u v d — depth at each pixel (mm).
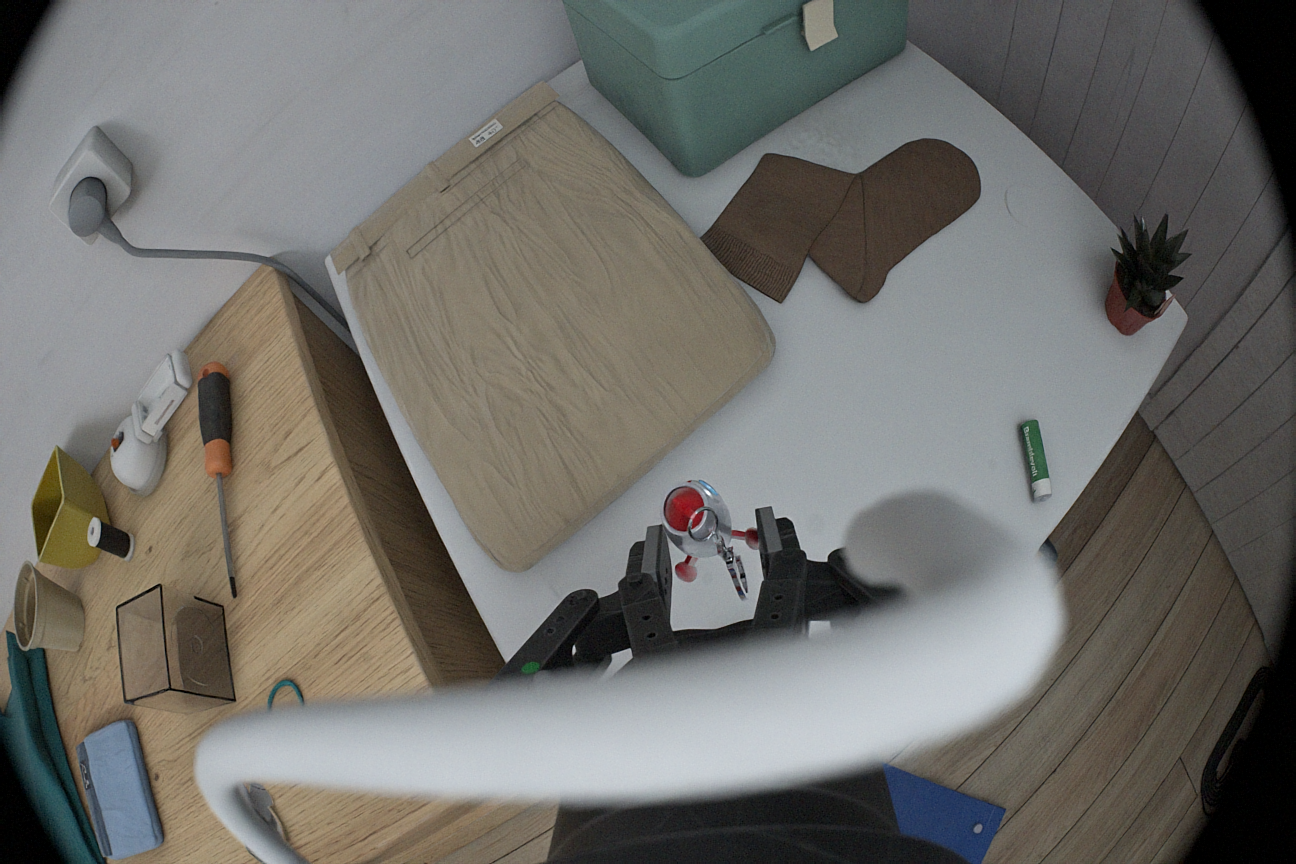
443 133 604
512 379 444
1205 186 645
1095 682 953
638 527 419
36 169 311
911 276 436
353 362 703
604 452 413
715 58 411
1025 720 977
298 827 360
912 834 951
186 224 474
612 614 206
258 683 407
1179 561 966
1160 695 883
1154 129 702
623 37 427
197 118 413
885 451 399
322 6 422
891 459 396
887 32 479
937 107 485
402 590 466
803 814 86
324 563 428
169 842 370
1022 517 360
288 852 65
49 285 386
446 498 457
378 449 615
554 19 577
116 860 370
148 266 469
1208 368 815
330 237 605
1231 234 629
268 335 523
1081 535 1066
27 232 336
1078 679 968
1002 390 391
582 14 463
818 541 390
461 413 446
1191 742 807
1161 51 586
